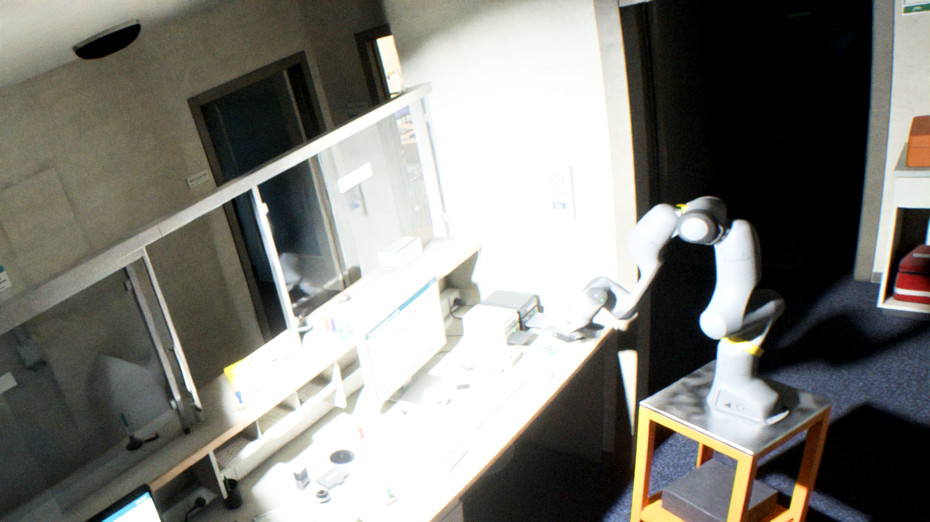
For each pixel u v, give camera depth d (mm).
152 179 3877
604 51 1618
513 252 2301
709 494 1647
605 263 1960
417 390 2263
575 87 1766
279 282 2169
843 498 1599
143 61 3682
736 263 1330
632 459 2181
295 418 2159
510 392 1998
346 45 3885
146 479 1979
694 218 1359
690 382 1653
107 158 3728
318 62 4177
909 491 1472
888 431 1670
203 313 4245
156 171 3876
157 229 1893
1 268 3603
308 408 2194
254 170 2025
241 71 3968
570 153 1893
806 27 3038
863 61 3147
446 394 2178
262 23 3956
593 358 2151
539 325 2195
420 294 2193
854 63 3187
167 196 3944
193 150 3949
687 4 2879
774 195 3223
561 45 1737
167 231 1909
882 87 1904
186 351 4255
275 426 2170
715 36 3479
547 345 2127
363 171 2242
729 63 3670
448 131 2302
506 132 2077
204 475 2169
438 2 2043
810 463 1405
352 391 2465
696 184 3315
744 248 1305
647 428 1701
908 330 1928
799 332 2268
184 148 3920
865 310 2142
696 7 2935
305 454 2266
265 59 4024
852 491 1597
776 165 3267
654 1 2708
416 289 2180
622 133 1692
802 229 2820
